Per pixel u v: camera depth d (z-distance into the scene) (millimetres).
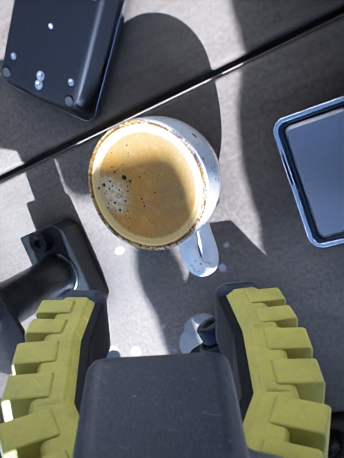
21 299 311
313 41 275
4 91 359
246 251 320
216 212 321
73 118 344
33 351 154
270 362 146
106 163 290
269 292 176
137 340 370
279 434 123
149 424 78
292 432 125
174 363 89
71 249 351
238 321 166
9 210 385
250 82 293
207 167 271
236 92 298
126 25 313
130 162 284
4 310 285
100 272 367
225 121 305
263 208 309
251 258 320
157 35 307
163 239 288
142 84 319
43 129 355
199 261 286
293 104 287
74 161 352
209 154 278
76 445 76
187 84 318
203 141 280
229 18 289
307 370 141
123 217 295
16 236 389
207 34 296
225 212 319
